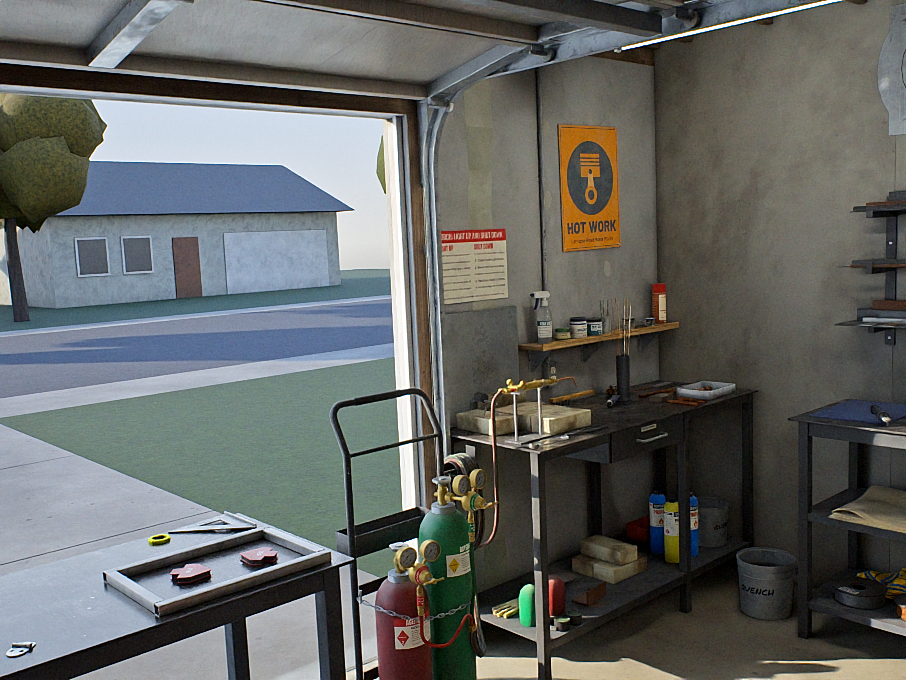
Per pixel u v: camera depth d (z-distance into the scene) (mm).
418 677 2899
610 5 2396
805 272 3971
